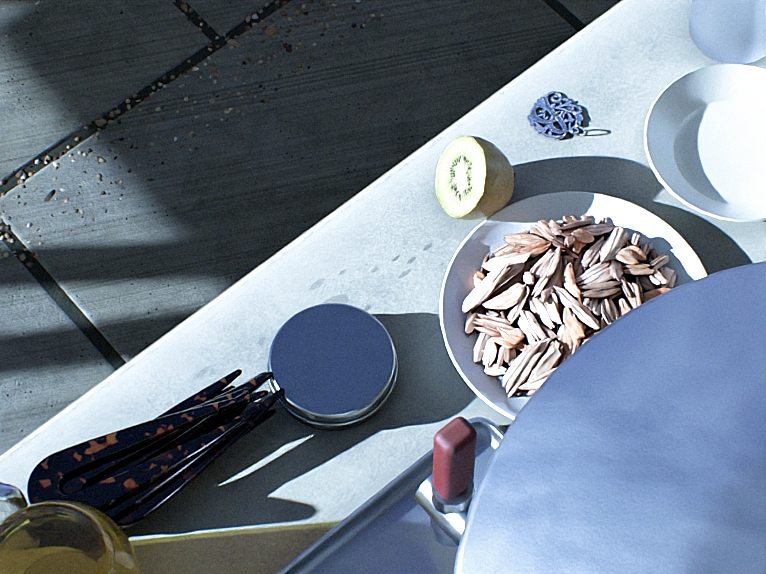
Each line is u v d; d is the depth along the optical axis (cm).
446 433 70.1
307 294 99.1
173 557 92.1
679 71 105.7
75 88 192.8
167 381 96.8
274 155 188.6
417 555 91.6
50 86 192.9
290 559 92.0
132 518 91.3
